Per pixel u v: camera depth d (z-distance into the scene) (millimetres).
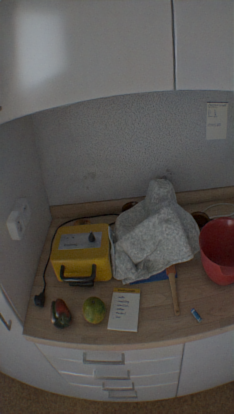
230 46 556
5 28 443
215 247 860
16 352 733
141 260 821
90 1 470
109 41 528
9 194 681
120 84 582
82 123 943
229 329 649
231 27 530
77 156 1003
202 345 732
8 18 430
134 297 750
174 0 493
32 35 479
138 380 845
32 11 445
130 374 802
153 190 929
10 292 595
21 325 619
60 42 507
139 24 517
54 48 511
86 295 761
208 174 1108
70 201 1094
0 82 515
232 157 1082
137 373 801
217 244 861
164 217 798
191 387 987
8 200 671
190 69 581
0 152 621
